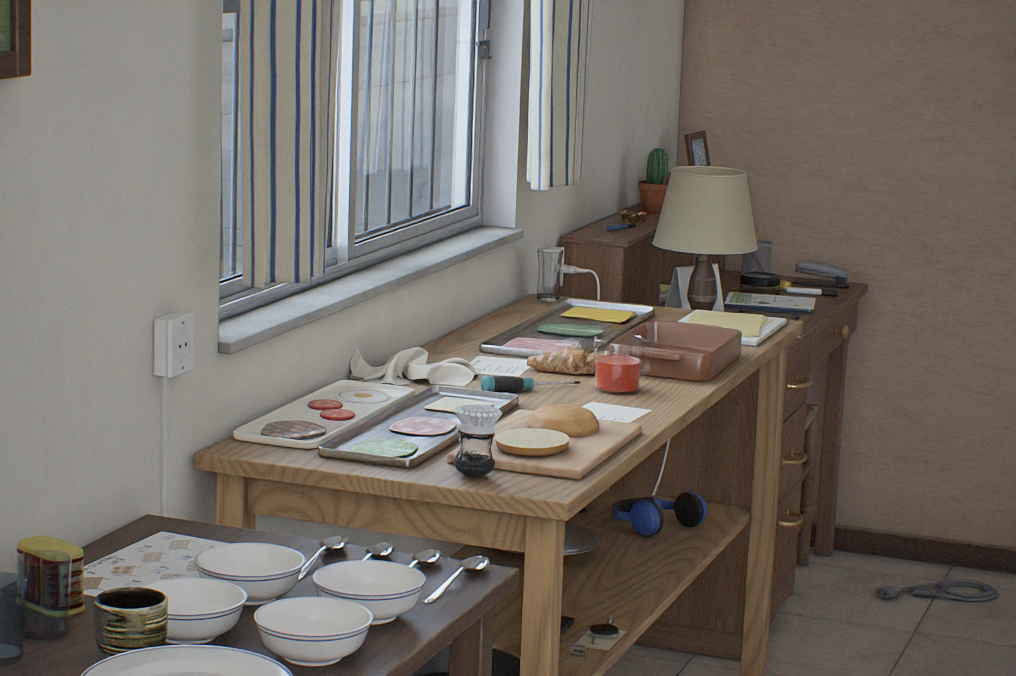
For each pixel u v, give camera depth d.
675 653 5.199
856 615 5.522
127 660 2.624
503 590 3.099
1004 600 5.683
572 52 4.627
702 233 4.993
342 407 3.798
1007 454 5.862
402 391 3.927
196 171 3.410
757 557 4.804
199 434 3.512
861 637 5.358
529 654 3.369
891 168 5.834
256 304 3.830
